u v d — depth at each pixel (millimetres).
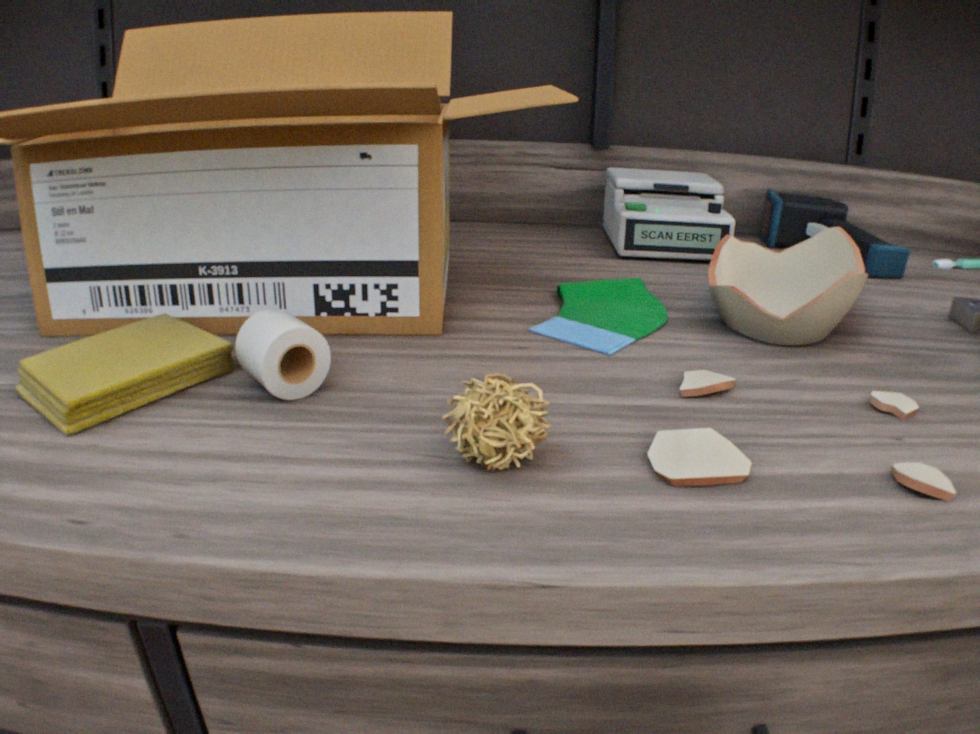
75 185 510
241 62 670
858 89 865
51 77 870
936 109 870
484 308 636
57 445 404
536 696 384
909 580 318
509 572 323
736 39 849
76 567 324
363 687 384
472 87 885
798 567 326
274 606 328
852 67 855
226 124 672
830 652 371
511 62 871
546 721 393
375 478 389
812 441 435
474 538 345
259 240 537
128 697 400
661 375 518
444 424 445
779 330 563
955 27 820
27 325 585
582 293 652
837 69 857
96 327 560
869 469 405
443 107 676
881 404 469
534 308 638
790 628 330
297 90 409
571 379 508
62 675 396
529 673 377
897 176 887
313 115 494
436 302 563
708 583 318
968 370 545
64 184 509
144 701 400
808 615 326
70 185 510
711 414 465
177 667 388
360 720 397
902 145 894
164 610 333
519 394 391
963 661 378
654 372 522
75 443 408
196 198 521
